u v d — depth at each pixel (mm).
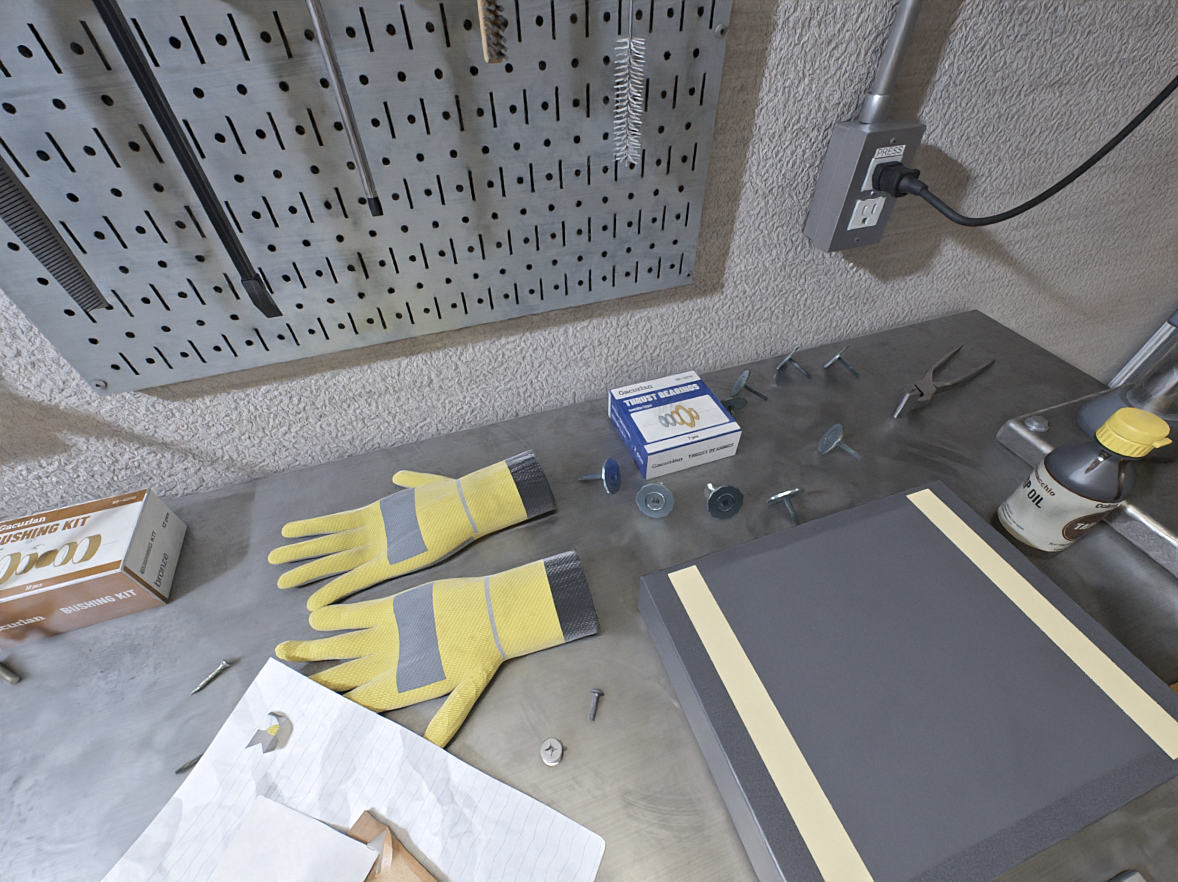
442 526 458
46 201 333
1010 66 520
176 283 389
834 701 330
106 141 323
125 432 475
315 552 464
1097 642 355
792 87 462
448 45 361
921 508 438
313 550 463
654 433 529
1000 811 288
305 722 359
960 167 588
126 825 333
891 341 709
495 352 549
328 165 370
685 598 382
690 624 368
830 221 530
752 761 307
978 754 307
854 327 719
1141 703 326
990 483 526
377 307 473
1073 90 566
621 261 503
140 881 312
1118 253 810
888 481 530
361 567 447
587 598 397
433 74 355
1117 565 457
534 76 375
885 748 310
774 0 410
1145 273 878
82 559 407
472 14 340
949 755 307
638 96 408
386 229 413
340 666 388
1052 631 360
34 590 389
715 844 322
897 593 382
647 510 499
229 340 431
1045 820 285
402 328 475
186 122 343
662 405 560
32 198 306
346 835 323
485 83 368
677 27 384
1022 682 336
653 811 334
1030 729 317
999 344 700
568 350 580
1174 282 932
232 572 465
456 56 352
